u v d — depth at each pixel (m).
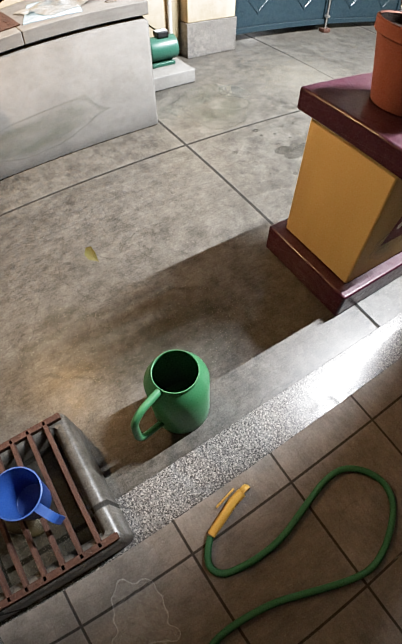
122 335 1.093
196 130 1.687
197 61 2.144
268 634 0.725
